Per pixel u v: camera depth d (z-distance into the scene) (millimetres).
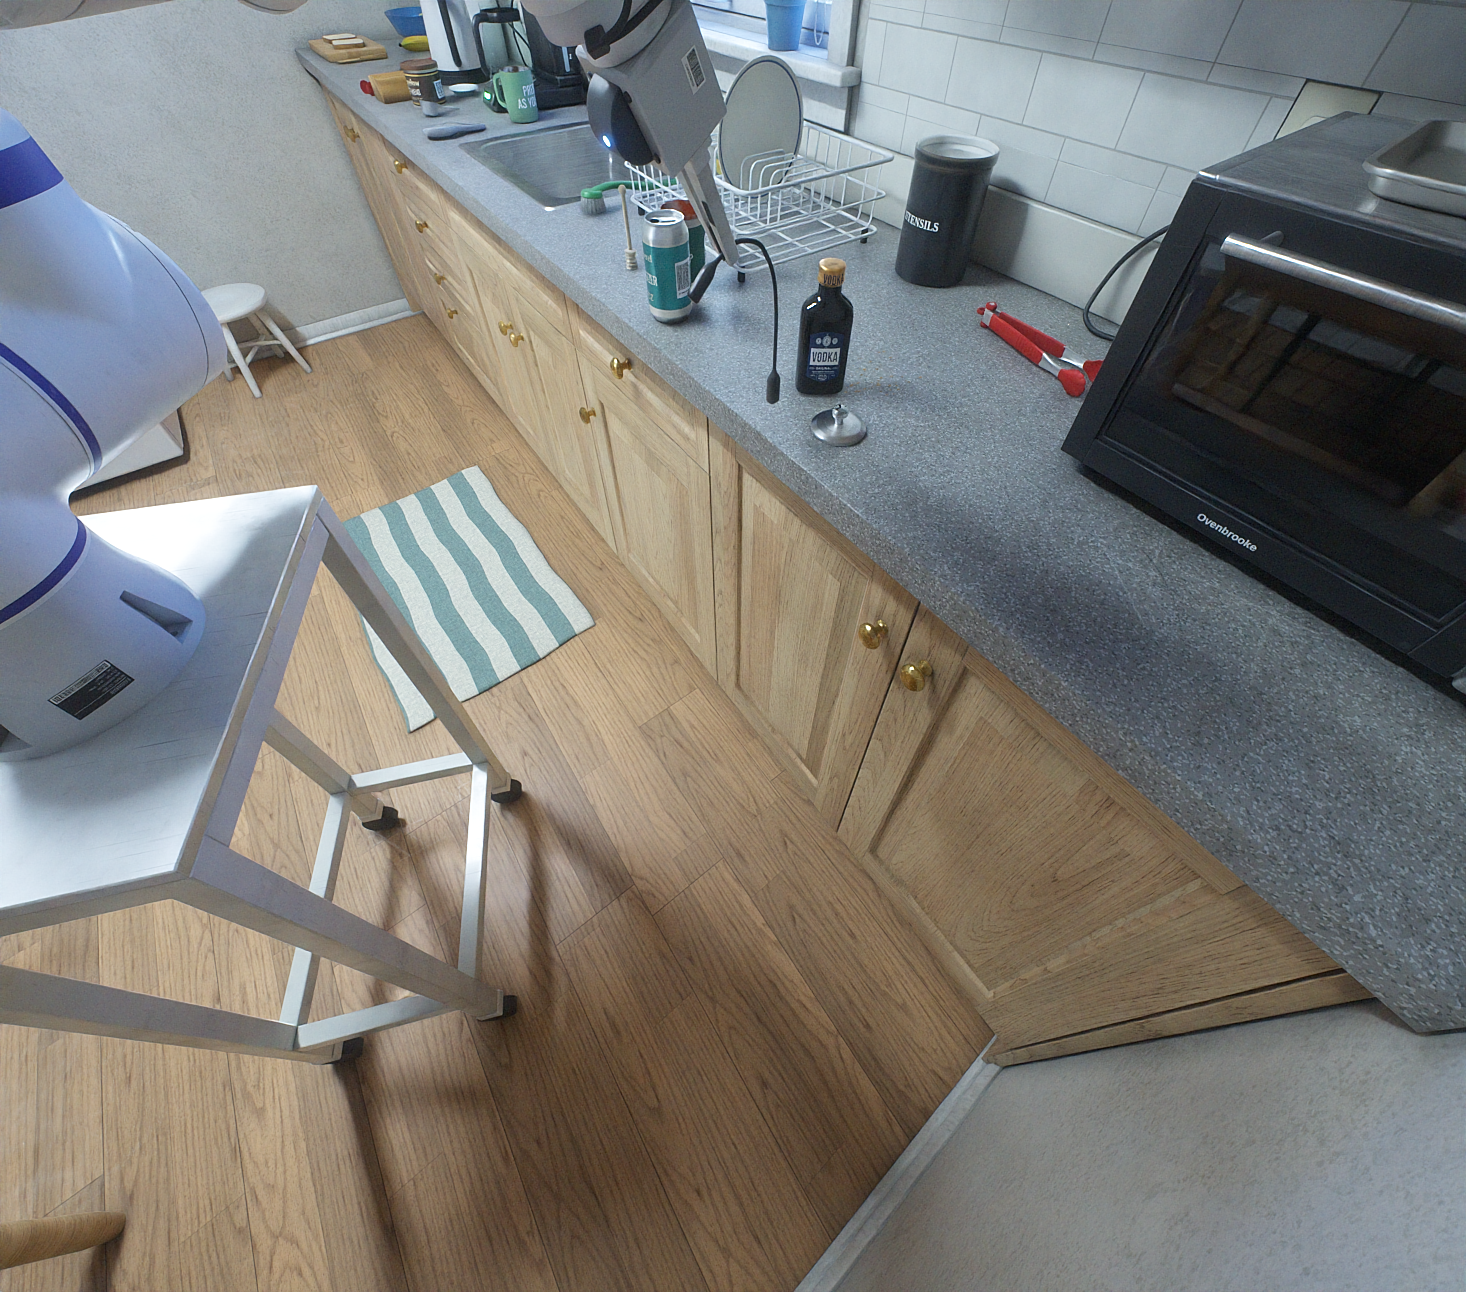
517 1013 1103
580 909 1214
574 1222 933
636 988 1129
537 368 1488
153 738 501
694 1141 993
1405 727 451
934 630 640
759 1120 1011
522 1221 933
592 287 919
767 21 1093
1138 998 627
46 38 1802
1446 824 405
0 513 426
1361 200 410
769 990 1129
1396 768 430
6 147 421
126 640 504
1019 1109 803
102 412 482
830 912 1214
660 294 810
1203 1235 385
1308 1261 315
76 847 445
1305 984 457
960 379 759
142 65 1940
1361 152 483
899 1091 1036
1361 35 578
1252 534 517
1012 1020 890
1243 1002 514
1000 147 890
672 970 1148
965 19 854
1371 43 575
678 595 1334
